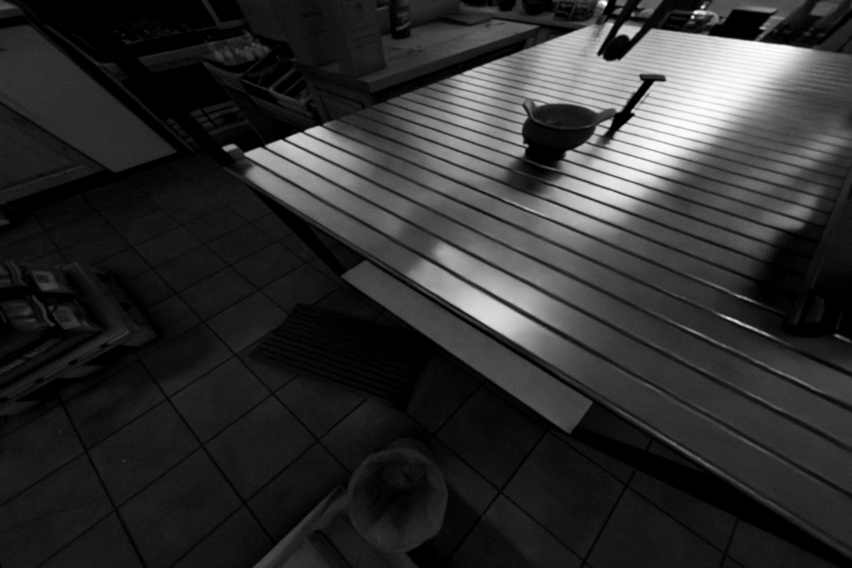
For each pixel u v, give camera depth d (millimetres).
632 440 912
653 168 479
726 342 291
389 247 379
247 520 810
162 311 1238
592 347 290
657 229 391
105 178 1835
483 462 884
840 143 516
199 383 1047
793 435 240
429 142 544
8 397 907
